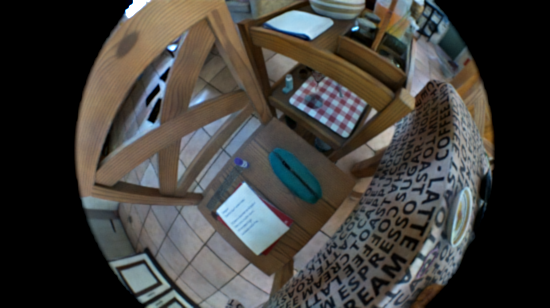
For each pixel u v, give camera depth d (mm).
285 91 532
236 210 412
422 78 1058
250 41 270
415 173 202
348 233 294
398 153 318
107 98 69
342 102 505
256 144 479
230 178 456
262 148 476
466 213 70
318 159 454
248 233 391
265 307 247
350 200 823
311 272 273
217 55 1258
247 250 390
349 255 221
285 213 418
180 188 325
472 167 97
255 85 326
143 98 1258
